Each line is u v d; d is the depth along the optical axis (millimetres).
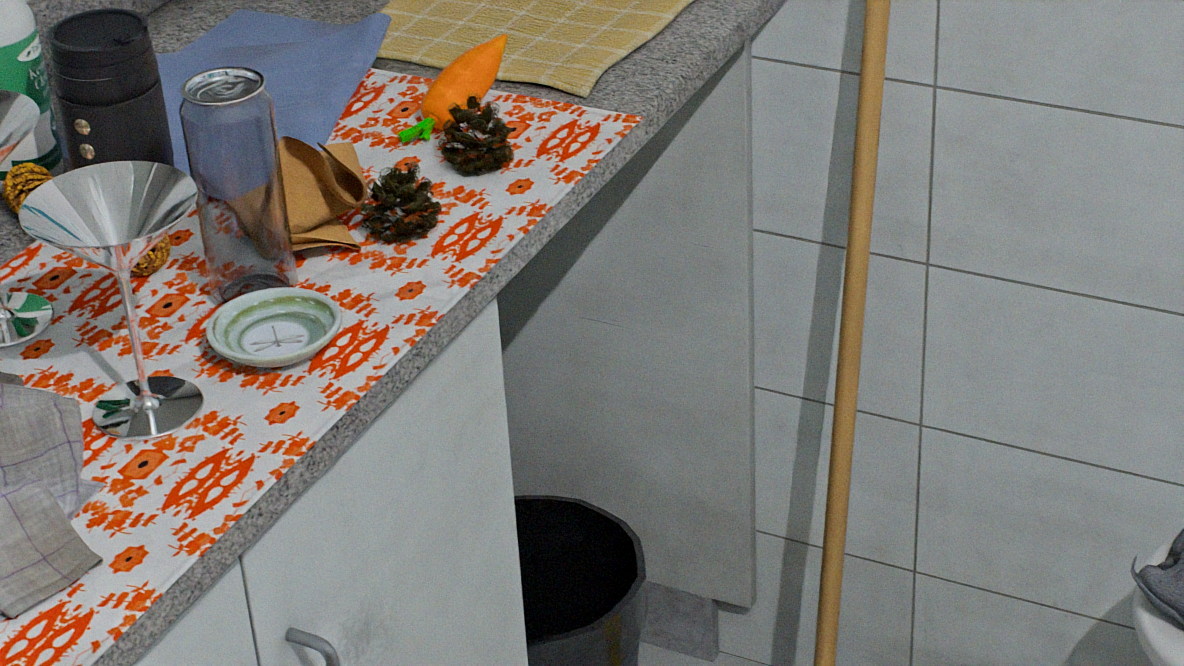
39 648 1262
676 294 2308
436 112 1784
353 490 1541
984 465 2265
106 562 1329
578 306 2380
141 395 1460
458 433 1675
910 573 2387
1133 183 2018
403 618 1654
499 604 1811
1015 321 2156
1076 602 2302
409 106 1850
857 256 2071
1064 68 1990
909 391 2260
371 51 1918
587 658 2185
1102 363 2134
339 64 1908
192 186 1398
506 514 1786
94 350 1539
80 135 1625
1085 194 2047
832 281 2233
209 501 1377
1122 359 2121
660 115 1852
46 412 1432
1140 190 2018
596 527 2345
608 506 2516
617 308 2356
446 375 1636
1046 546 2282
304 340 1520
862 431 2316
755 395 2358
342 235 1629
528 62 1907
